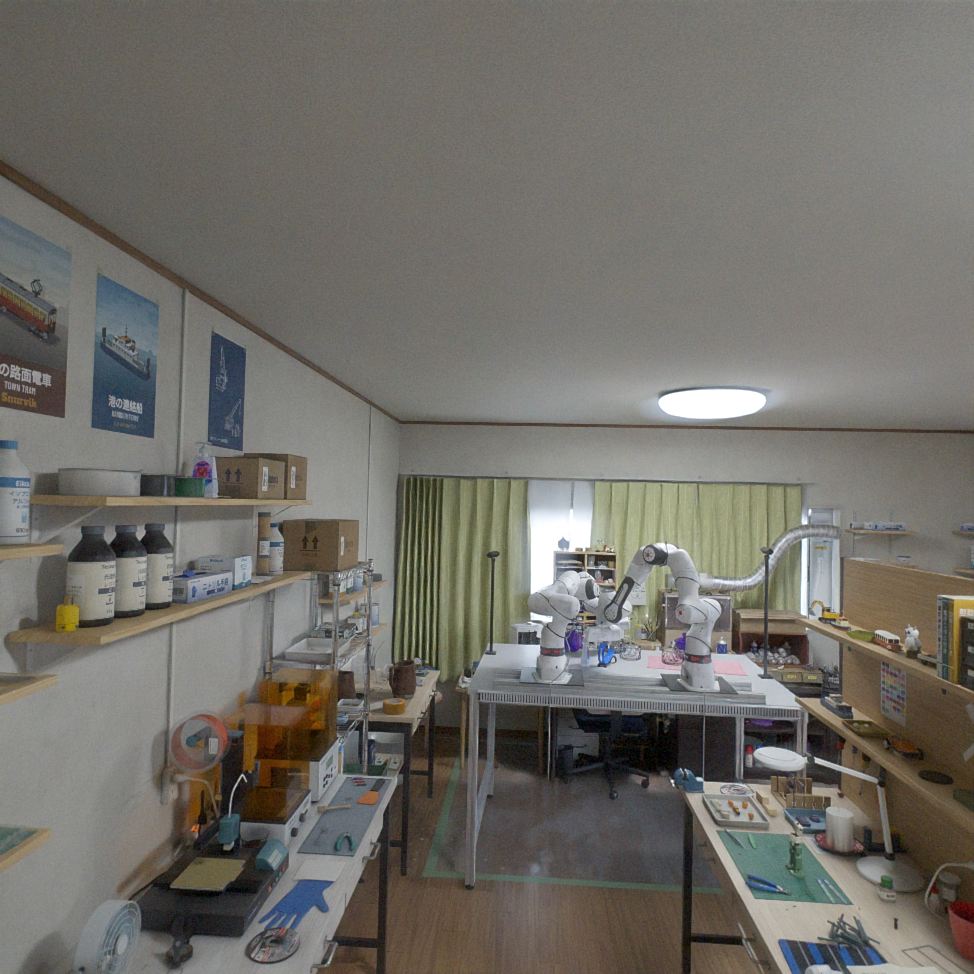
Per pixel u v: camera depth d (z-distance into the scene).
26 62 0.973
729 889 1.976
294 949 1.525
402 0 0.834
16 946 1.359
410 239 1.595
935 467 4.936
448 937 2.729
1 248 1.278
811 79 0.967
